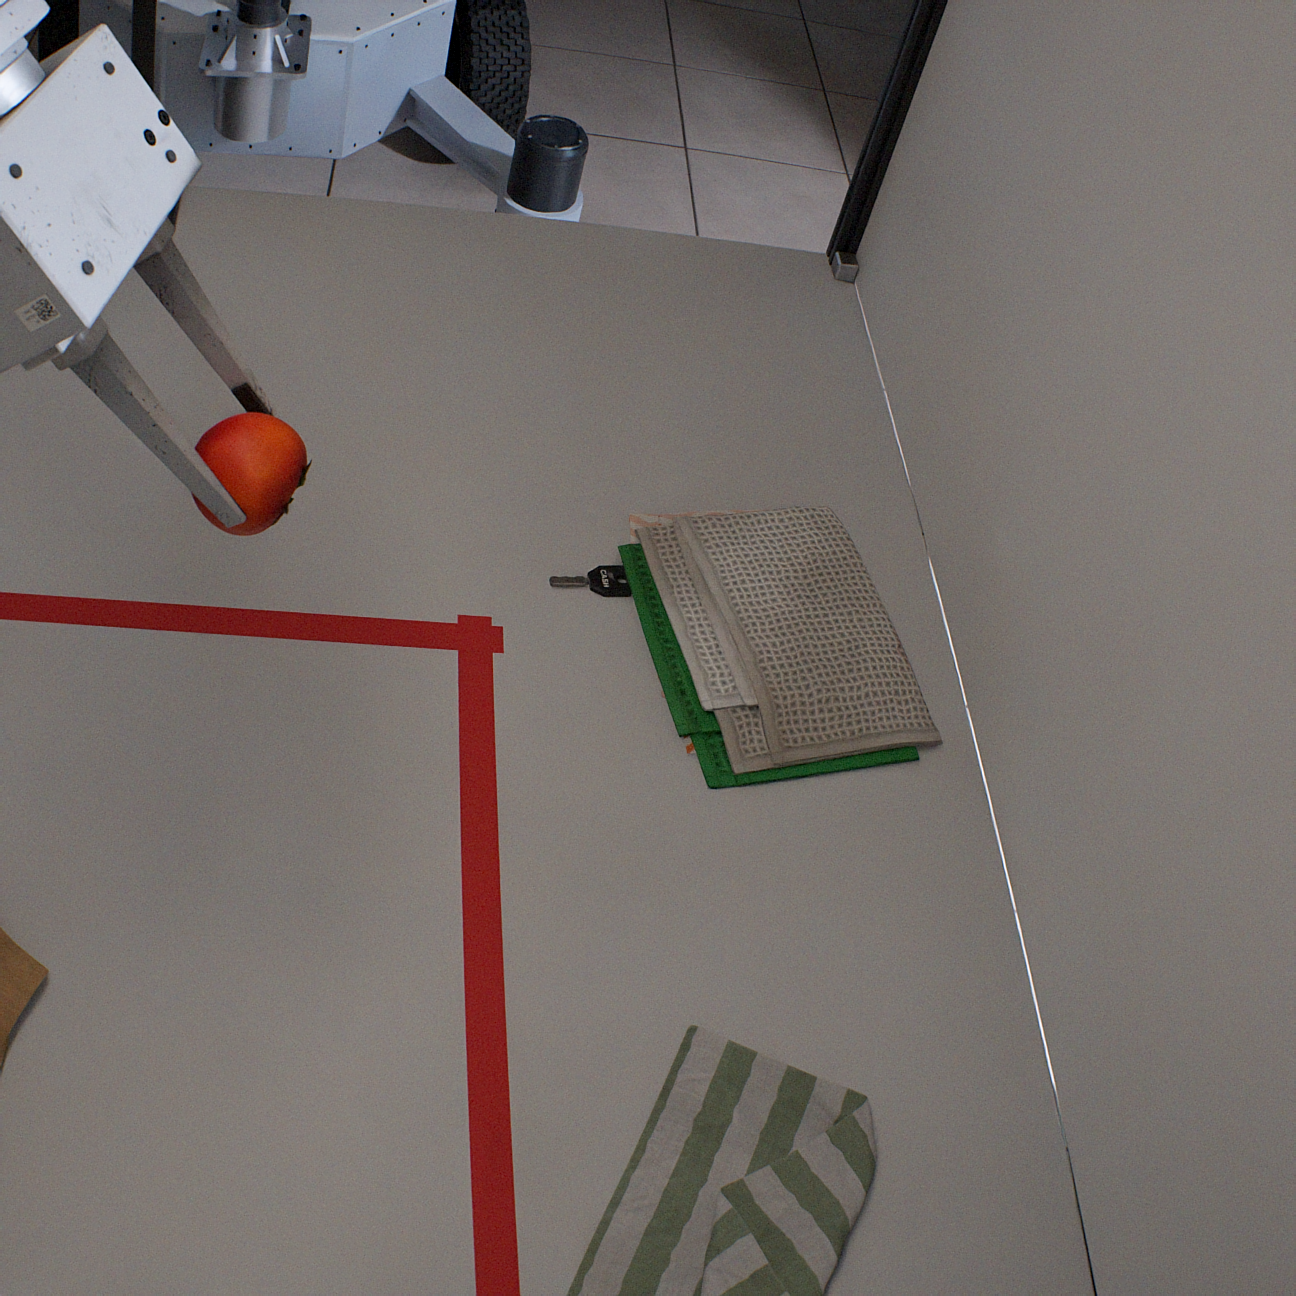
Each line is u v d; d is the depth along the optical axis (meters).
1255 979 0.668
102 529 0.961
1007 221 0.997
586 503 1.065
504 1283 0.717
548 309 1.192
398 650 0.951
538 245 1.242
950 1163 0.808
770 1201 0.770
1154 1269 0.718
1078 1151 0.813
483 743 0.921
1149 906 0.770
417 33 1.827
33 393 1.023
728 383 1.179
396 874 0.852
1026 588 0.944
